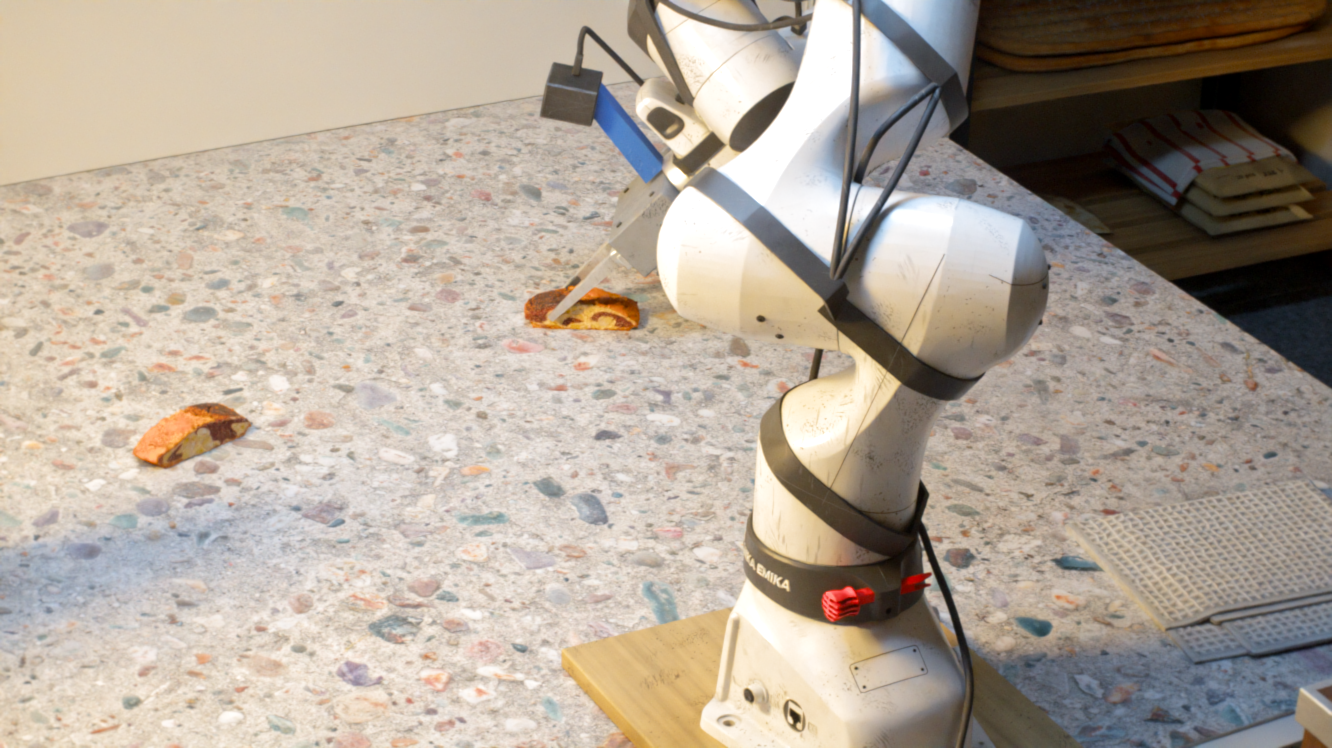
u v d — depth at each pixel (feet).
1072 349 8.624
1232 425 8.230
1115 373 8.494
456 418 8.069
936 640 6.511
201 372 8.249
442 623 7.113
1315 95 14.830
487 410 8.120
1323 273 14.973
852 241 6.110
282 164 9.616
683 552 7.472
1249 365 8.581
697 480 7.814
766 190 6.195
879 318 6.142
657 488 7.766
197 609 7.113
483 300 8.748
